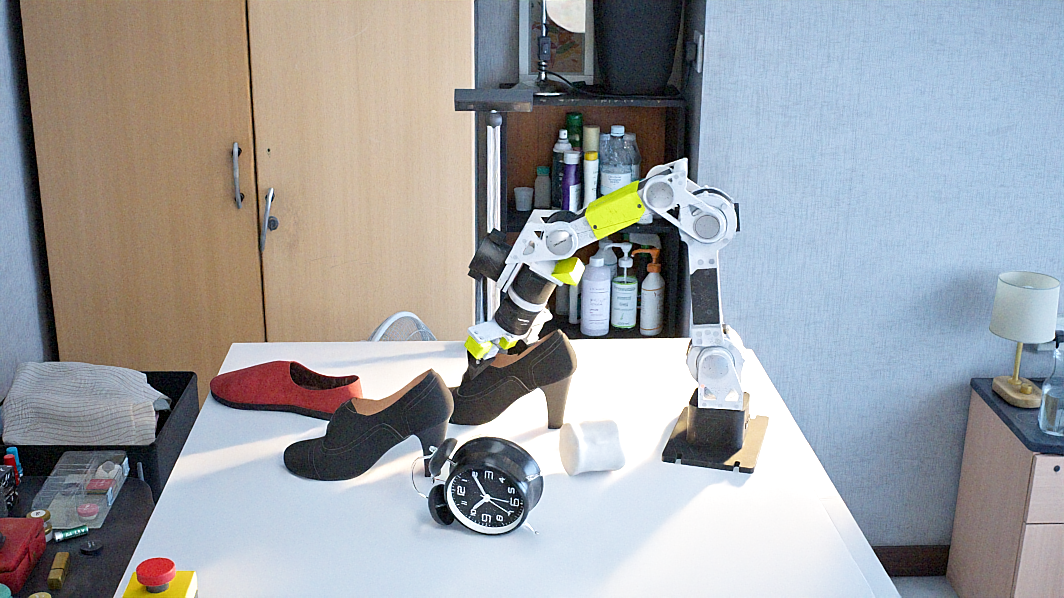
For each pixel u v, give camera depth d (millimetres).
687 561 1486
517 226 2954
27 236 2634
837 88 2784
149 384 2346
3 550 1753
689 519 1583
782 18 2731
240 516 1575
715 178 2841
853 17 2735
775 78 2773
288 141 2585
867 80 2780
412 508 1602
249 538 1523
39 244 2706
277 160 2597
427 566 1469
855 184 2856
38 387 2217
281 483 1662
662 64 2867
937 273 2931
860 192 2862
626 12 2814
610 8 2812
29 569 1782
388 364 2067
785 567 1475
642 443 1793
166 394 2415
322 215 2638
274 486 1653
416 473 1695
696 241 1684
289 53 2528
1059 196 2880
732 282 2922
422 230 2655
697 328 1715
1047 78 2791
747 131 2809
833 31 2743
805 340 2974
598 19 2844
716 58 2754
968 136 2828
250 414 1871
